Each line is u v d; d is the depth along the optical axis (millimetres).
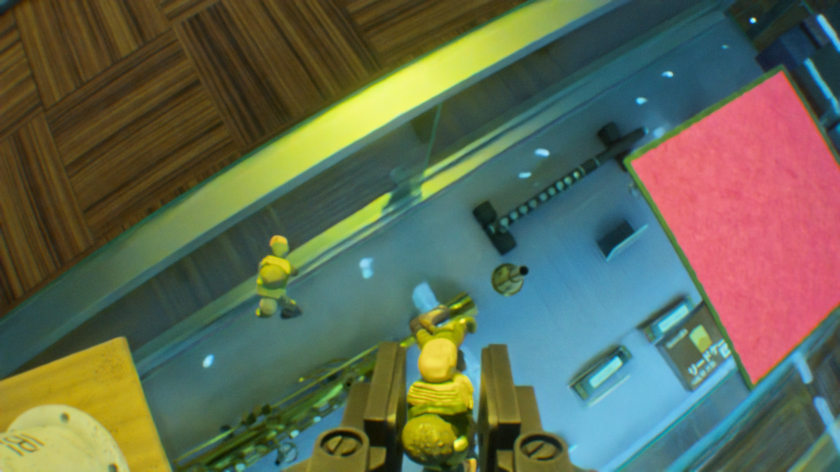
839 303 456
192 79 1465
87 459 350
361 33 1525
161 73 1463
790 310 451
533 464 113
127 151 1410
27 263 1324
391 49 1521
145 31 1488
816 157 487
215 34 1498
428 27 1543
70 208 1365
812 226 470
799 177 480
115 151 1407
